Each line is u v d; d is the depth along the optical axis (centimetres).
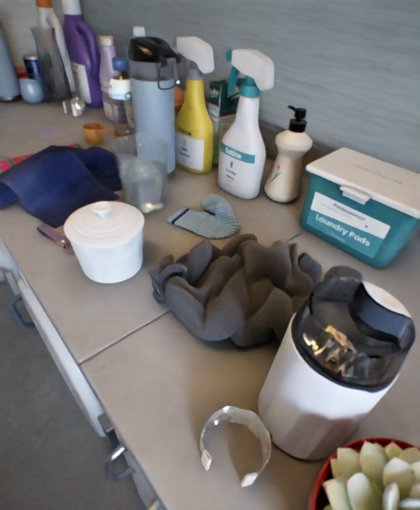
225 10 76.0
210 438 32.1
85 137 82.3
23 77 109.9
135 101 59.3
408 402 35.8
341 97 64.0
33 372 130.8
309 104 69.7
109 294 45.5
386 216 46.4
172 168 69.4
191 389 35.8
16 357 135.3
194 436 32.2
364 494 19.8
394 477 20.5
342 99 64.0
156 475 29.6
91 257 42.8
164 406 34.2
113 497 101.3
